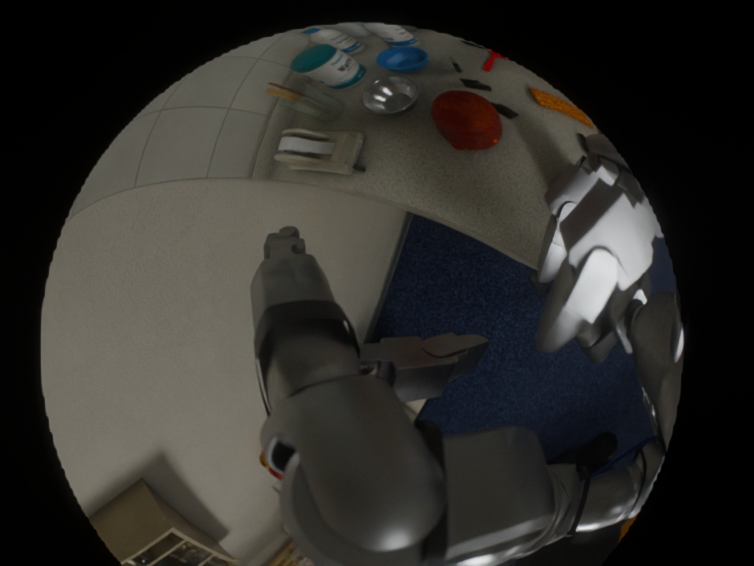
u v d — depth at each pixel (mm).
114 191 130
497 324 1099
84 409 200
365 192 326
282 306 89
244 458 896
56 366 110
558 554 447
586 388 889
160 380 409
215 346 537
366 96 219
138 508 306
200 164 254
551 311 70
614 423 782
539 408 1093
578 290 52
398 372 112
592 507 92
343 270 891
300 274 107
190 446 571
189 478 602
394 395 84
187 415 526
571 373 931
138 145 110
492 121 149
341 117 279
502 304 1052
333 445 62
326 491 54
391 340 126
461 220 277
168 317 377
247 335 628
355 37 132
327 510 51
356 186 328
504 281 1007
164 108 88
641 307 187
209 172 281
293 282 102
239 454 848
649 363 124
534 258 243
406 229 1150
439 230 1080
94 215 117
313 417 69
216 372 577
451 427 1445
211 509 791
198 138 209
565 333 67
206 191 309
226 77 128
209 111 178
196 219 328
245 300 561
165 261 314
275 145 346
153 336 356
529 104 122
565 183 61
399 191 301
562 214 73
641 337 159
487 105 137
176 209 277
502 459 62
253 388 761
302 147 281
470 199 258
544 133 143
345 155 282
